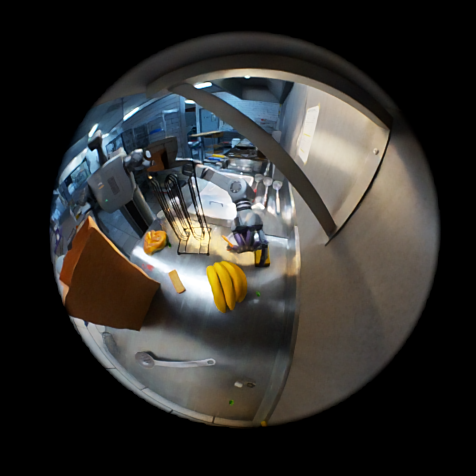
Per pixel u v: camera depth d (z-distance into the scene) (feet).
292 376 0.432
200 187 2.730
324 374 0.220
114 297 0.530
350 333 0.284
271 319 1.134
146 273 1.319
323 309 0.609
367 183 0.397
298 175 0.549
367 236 0.406
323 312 0.594
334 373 0.171
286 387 0.361
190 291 1.283
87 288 0.243
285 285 1.411
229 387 0.511
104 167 0.852
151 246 1.473
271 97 5.785
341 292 0.505
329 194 0.866
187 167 1.902
